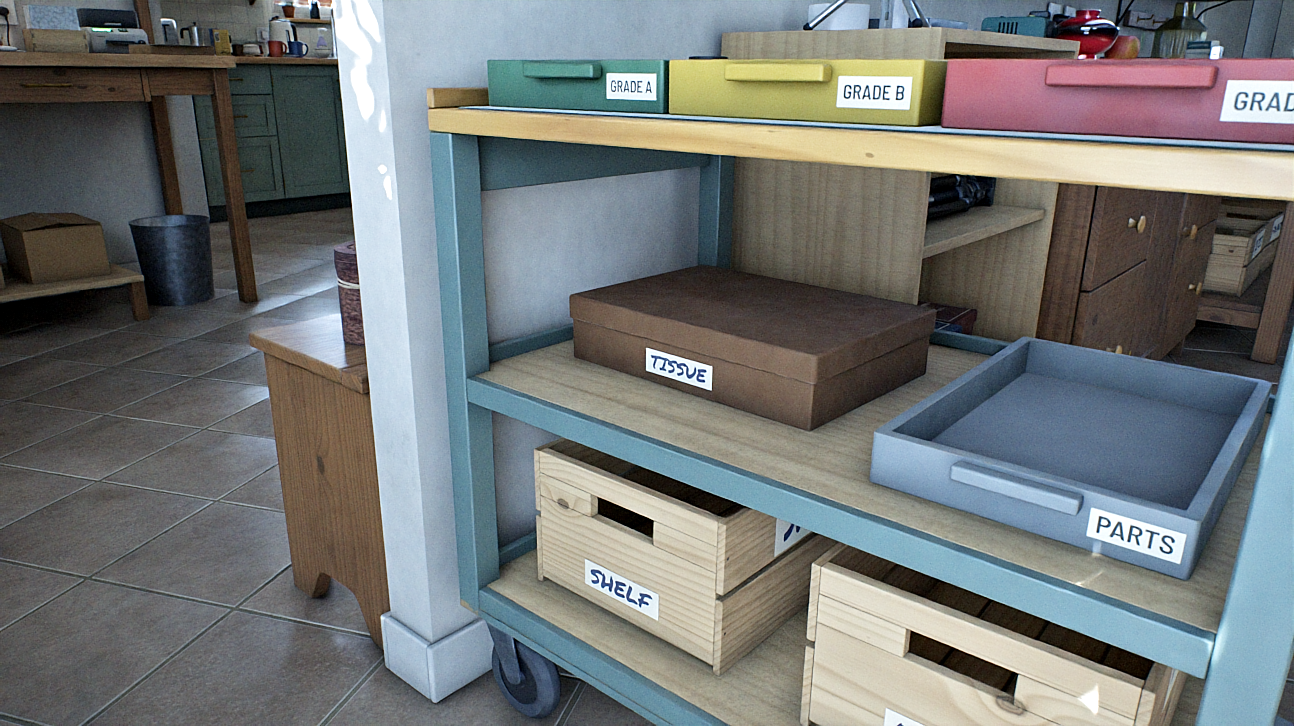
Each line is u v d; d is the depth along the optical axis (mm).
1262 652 559
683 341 999
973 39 1248
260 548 1632
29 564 1574
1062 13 2563
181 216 3418
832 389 927
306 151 5322
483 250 1042
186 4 5173
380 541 1274
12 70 2657
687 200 1438
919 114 683
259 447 2067
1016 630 1064
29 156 3241
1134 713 698
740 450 866
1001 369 1000
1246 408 848
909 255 1270
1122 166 548
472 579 1154
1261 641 558
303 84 5221
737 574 974
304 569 1472
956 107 663
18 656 1327
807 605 1127
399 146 1018
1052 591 643
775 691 970
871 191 1285
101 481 1894
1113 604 620
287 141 5213
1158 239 2143
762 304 1078
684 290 1143
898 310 1056
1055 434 889
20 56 2628
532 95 955
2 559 1591
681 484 1369
